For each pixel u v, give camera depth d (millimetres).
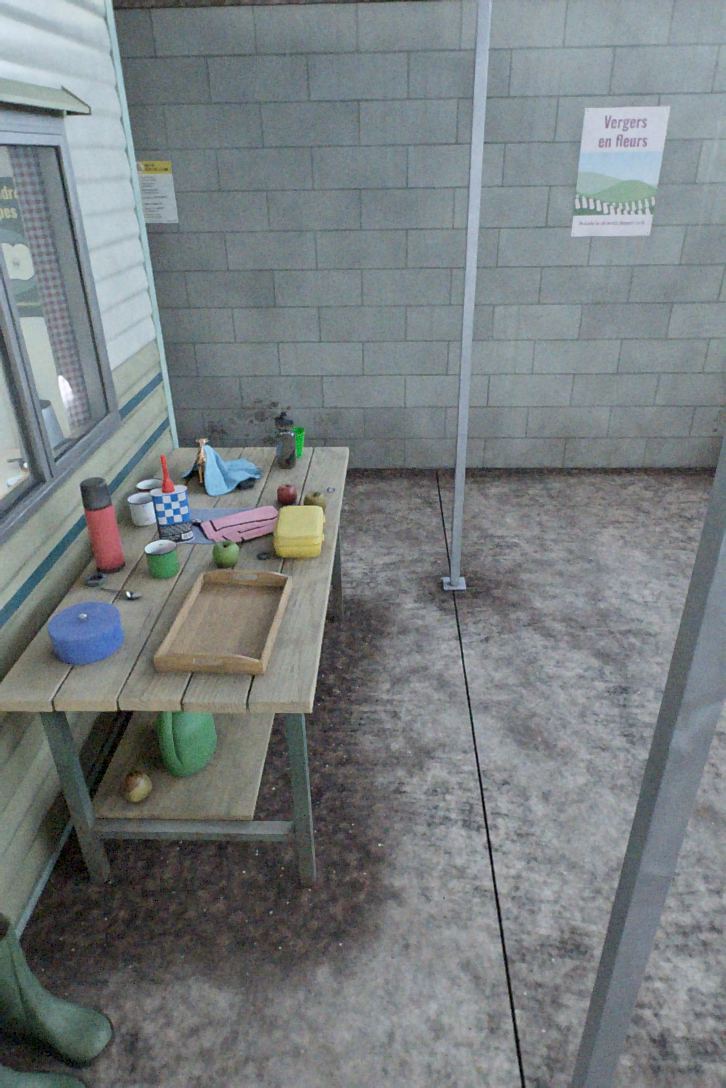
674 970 1718
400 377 4233
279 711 1507
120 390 2496
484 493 4157
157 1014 1649
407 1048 1578
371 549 3586
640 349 4110
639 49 3429
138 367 2678
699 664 644
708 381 4187
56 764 1739
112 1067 1554
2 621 1739
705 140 3601
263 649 1598
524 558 3481
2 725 1756
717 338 4067
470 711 2556
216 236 3890
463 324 2703
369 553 3550
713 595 608
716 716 672
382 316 4066
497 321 4060
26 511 1841
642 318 4027
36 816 1911
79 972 1737
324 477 2541
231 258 3942
